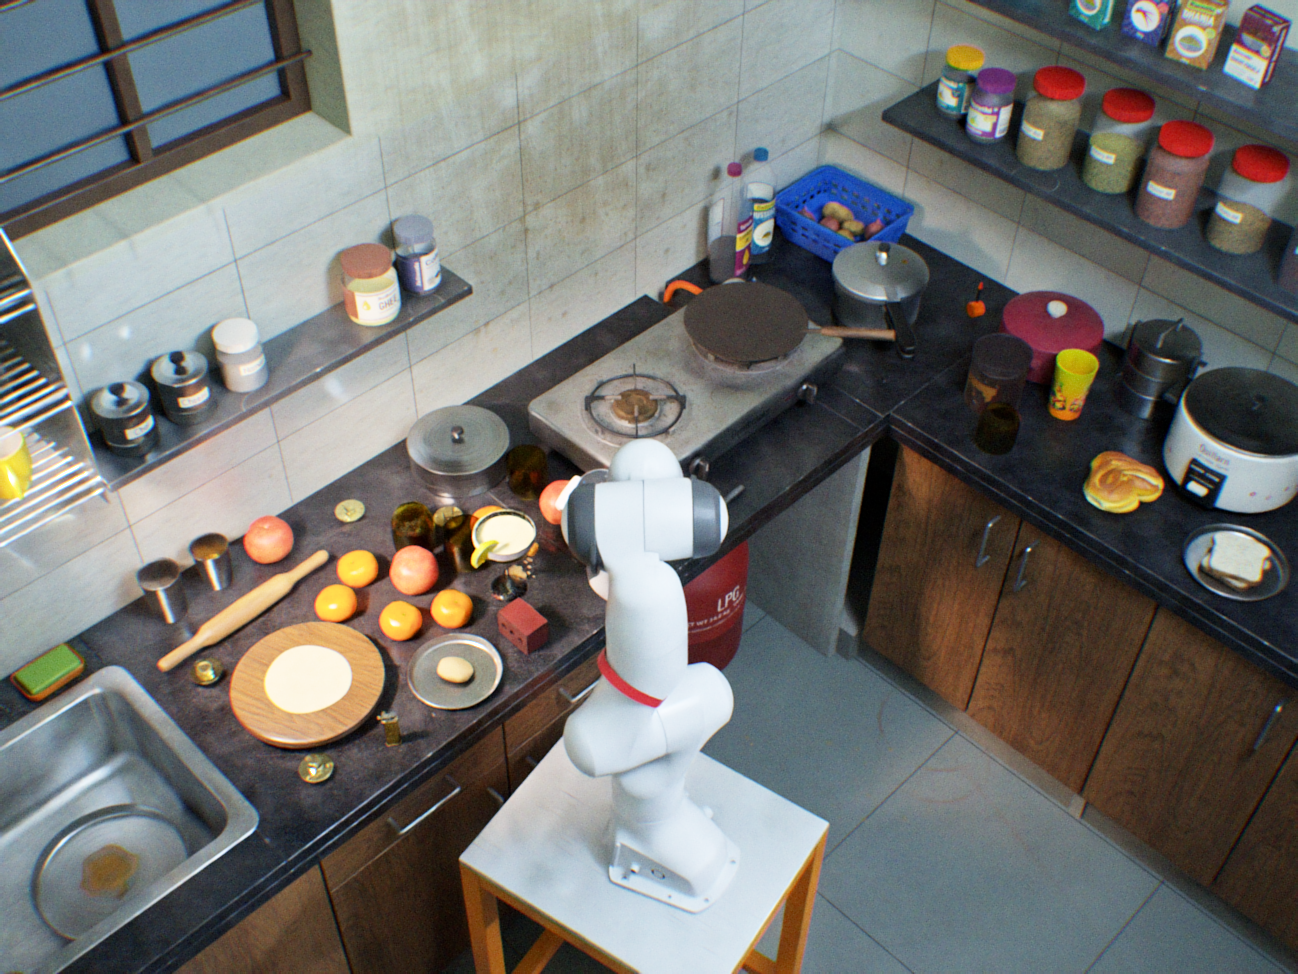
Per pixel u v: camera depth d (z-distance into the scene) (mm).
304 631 2450
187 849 2392
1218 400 2684
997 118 2777
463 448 2718
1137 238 2619
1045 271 3114
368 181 2420
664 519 1877
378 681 2379
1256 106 2340
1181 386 2767
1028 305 2990
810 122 3289
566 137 2718
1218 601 2576
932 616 3198
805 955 2991
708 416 2760
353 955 2547
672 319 2964
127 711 2430
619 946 2193
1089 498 2736
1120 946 3016
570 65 2623
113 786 2488
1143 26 2473
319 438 2667
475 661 2454
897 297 2964
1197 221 2650
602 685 2005
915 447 2912
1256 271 2546
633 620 1874
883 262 3008
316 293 2470
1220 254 2579
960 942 3016
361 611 2529
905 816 3226
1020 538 2862
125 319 2212
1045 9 2559
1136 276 2951
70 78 2090
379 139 2389
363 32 2249
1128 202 2689
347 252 2426
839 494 3157
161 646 2468
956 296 3181
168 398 2253
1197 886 3059
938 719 3412
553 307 2965
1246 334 2834
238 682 2373
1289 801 2700
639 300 3153
